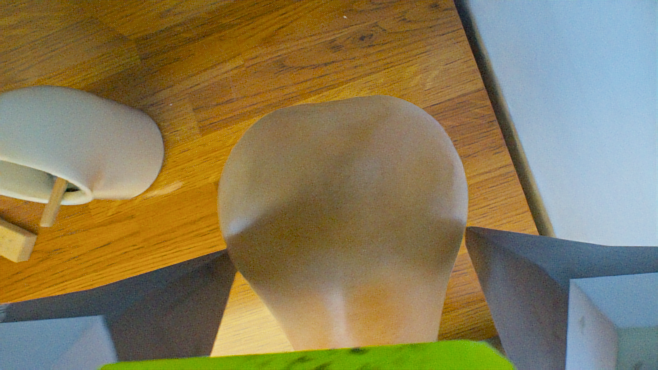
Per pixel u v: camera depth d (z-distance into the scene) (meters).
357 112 0.096
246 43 0.347
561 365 0.062
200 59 0.352
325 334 0.098
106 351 0.063
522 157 0.330
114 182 0.304
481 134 0.323
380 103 0.099
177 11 0.339
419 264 0.091
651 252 0.068
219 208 0.103
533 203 0.341
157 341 0.076
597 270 0.062
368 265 0.086
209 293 0.102
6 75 0.348
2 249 0.353
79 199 0.283
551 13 0.219
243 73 0.347
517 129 0.321
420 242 0.089
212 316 0.102
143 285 0.082
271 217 0.088
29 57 0.334
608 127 0.203
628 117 0.186
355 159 0.085
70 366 0.055
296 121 0.097
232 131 0.346
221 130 0.347
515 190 0.319
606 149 0.211
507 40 0.284
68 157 0.246
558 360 0.063
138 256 0.352
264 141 0.096
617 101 0.190
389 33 0.334
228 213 0.097
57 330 0.060
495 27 0.297
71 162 0.248
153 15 0.333
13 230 0.354
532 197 0.338
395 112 0.096
